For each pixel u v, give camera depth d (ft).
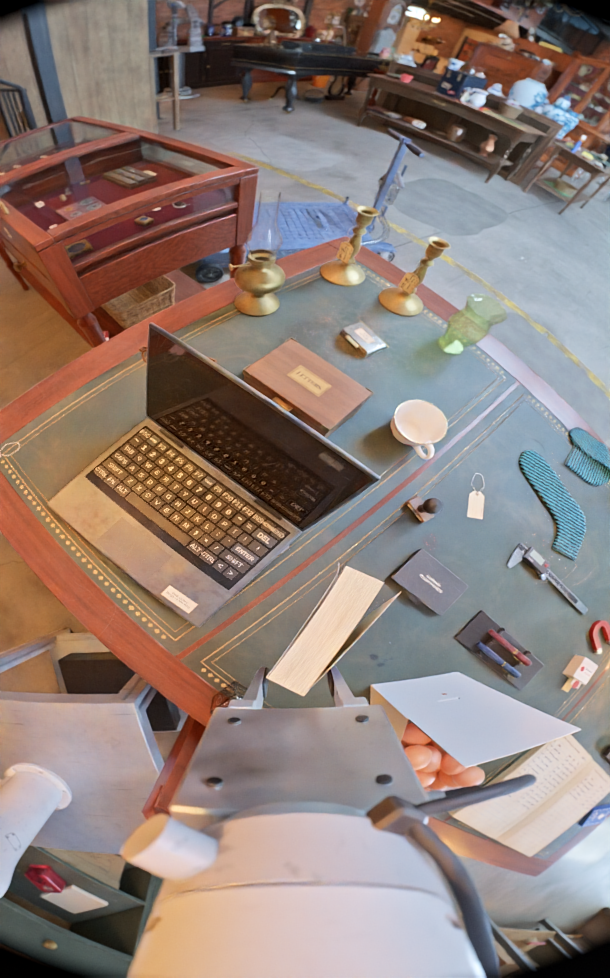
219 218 2.590
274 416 1.264
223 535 1.788
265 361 1.809
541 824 1.469
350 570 0.909
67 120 2.362
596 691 1.851
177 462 1.848
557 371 5.703
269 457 1.479
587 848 3.305
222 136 6.907
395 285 2.438
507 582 1.970
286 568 1.843
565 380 5.678
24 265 2.651
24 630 3.657
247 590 1.791
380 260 2.497
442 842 0.185
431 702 1.413
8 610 3.687
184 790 0.303
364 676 1.743
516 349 5.673
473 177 7.760
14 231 1.788
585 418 5.524
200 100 8.032
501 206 7.341
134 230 2.337
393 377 2.206
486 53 5.744
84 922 1.328
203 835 0.193
